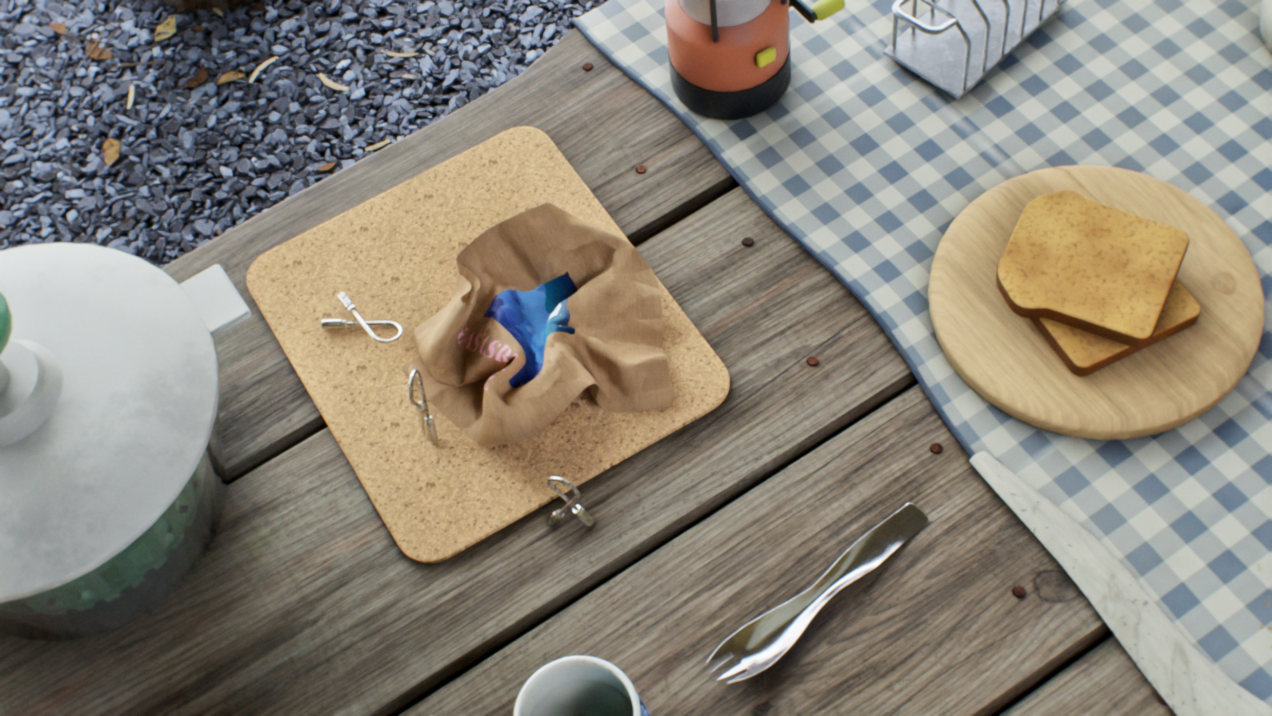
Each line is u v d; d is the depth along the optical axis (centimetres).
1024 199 121.8
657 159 129.5
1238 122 126.1
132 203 231.6
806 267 122.8
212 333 108.1
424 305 123.5
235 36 246.4
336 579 112.5
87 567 99.7
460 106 235.3
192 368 106.0
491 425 114.1
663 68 134.4
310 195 130.8
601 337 119.0
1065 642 105.4
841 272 121.9
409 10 246.2
